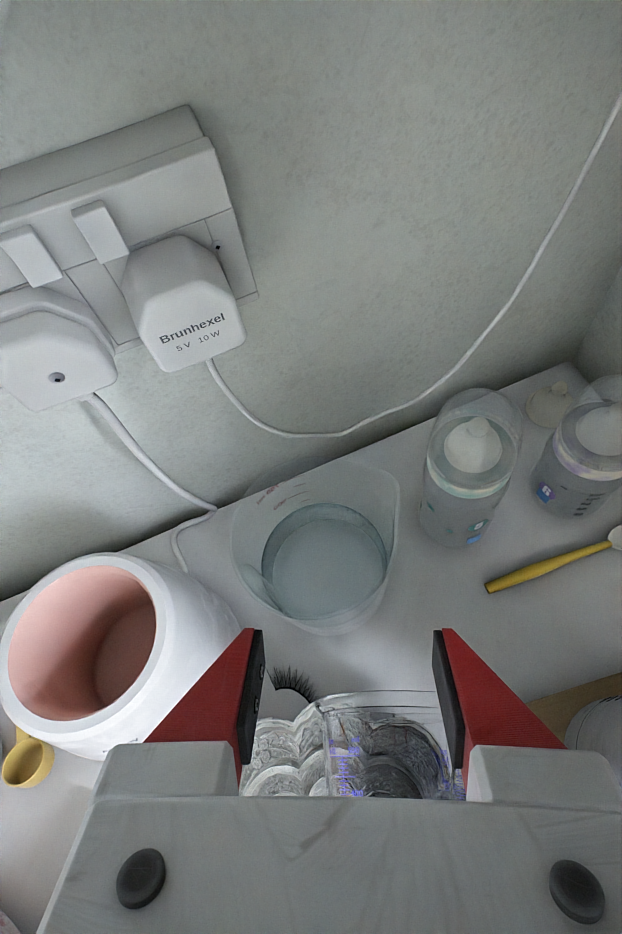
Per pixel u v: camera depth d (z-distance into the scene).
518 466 0.527
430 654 0.466
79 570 0.379
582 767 0.103
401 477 0.536
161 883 0.079
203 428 0.461
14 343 0.252
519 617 0.471
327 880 0.079
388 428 0.587
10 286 0.261
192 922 0.076
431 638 0.471
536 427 0.541
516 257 0.436
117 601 0.443
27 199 0.244
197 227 0.270
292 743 0.391
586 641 0.458
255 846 0.083
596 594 0.472
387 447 0.551
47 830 0.450
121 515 0.526
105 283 0.276
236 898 0.078
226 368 0.410
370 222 0.352
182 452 0.478
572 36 0.309
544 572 0.474
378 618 0.483
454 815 0.085
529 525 0.502
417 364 0.505
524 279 0.401
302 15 0.251
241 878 0.079
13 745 0.478
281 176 0.304
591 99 0.346
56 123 0.248
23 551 0.515
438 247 0.393
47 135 0.250
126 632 0.466
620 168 0.403
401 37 0.274
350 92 0.284
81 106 0.246
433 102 0.306
